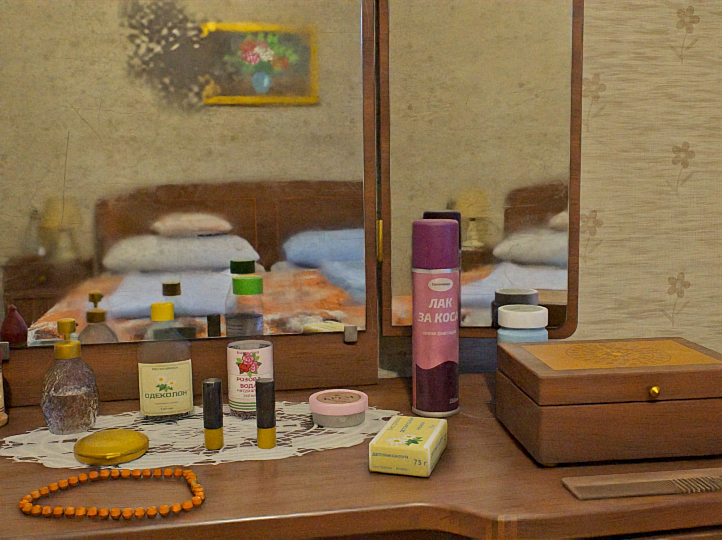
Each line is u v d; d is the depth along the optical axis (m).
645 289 1.101
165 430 0.824
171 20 0.893
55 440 0.797
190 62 0.901
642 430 0.706
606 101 1.059
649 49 1.061
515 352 0.783
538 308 0.883
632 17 1.051
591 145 1.062
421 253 0.841
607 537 0.639
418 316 0.852
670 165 1.086
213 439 0.761
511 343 0.824
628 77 1.060
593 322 1.093
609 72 1.055
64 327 0.807
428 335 0.847
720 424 0.713
